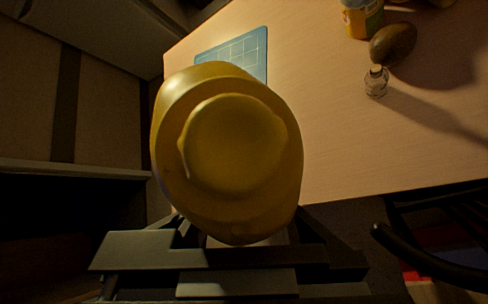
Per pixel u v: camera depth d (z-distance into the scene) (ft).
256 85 0.185
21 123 4.364
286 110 0.186
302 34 1.812
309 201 1.583
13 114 4.291
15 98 4.384
